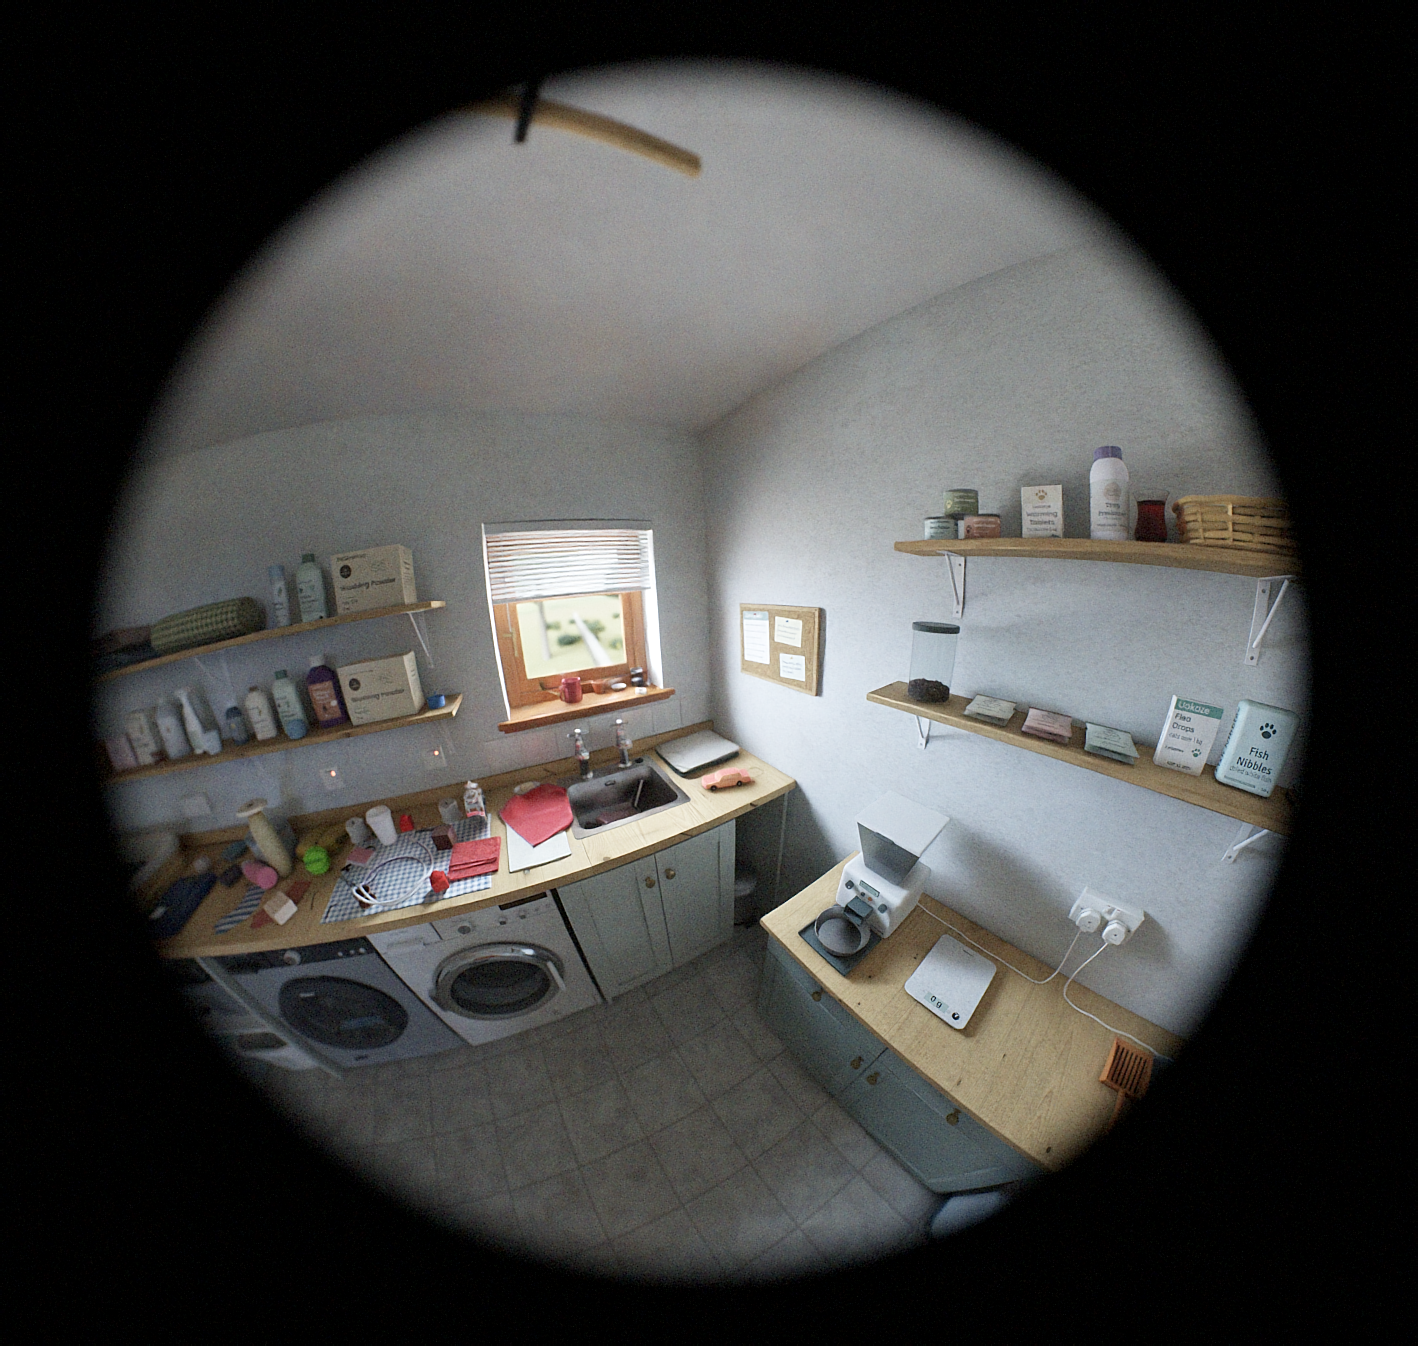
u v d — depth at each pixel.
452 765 1.129
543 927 0.855
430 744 1.072
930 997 0.485
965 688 0.671
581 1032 0.922
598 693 1.517
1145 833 0.320
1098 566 0.382
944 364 0.508
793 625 1.122
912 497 0.690
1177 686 0.280
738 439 1.180
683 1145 0.536
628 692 1.535
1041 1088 0.218
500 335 0.582
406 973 0.624
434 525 0.941
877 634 0.866
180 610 0.438
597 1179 0.407
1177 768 0.247
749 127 0.156
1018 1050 0.309
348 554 0.692
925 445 0.621
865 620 0.892
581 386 0.909
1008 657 0.572
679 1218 0.309
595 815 1.318
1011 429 0.448
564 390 0.915
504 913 0.776
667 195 0.282
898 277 0.422
